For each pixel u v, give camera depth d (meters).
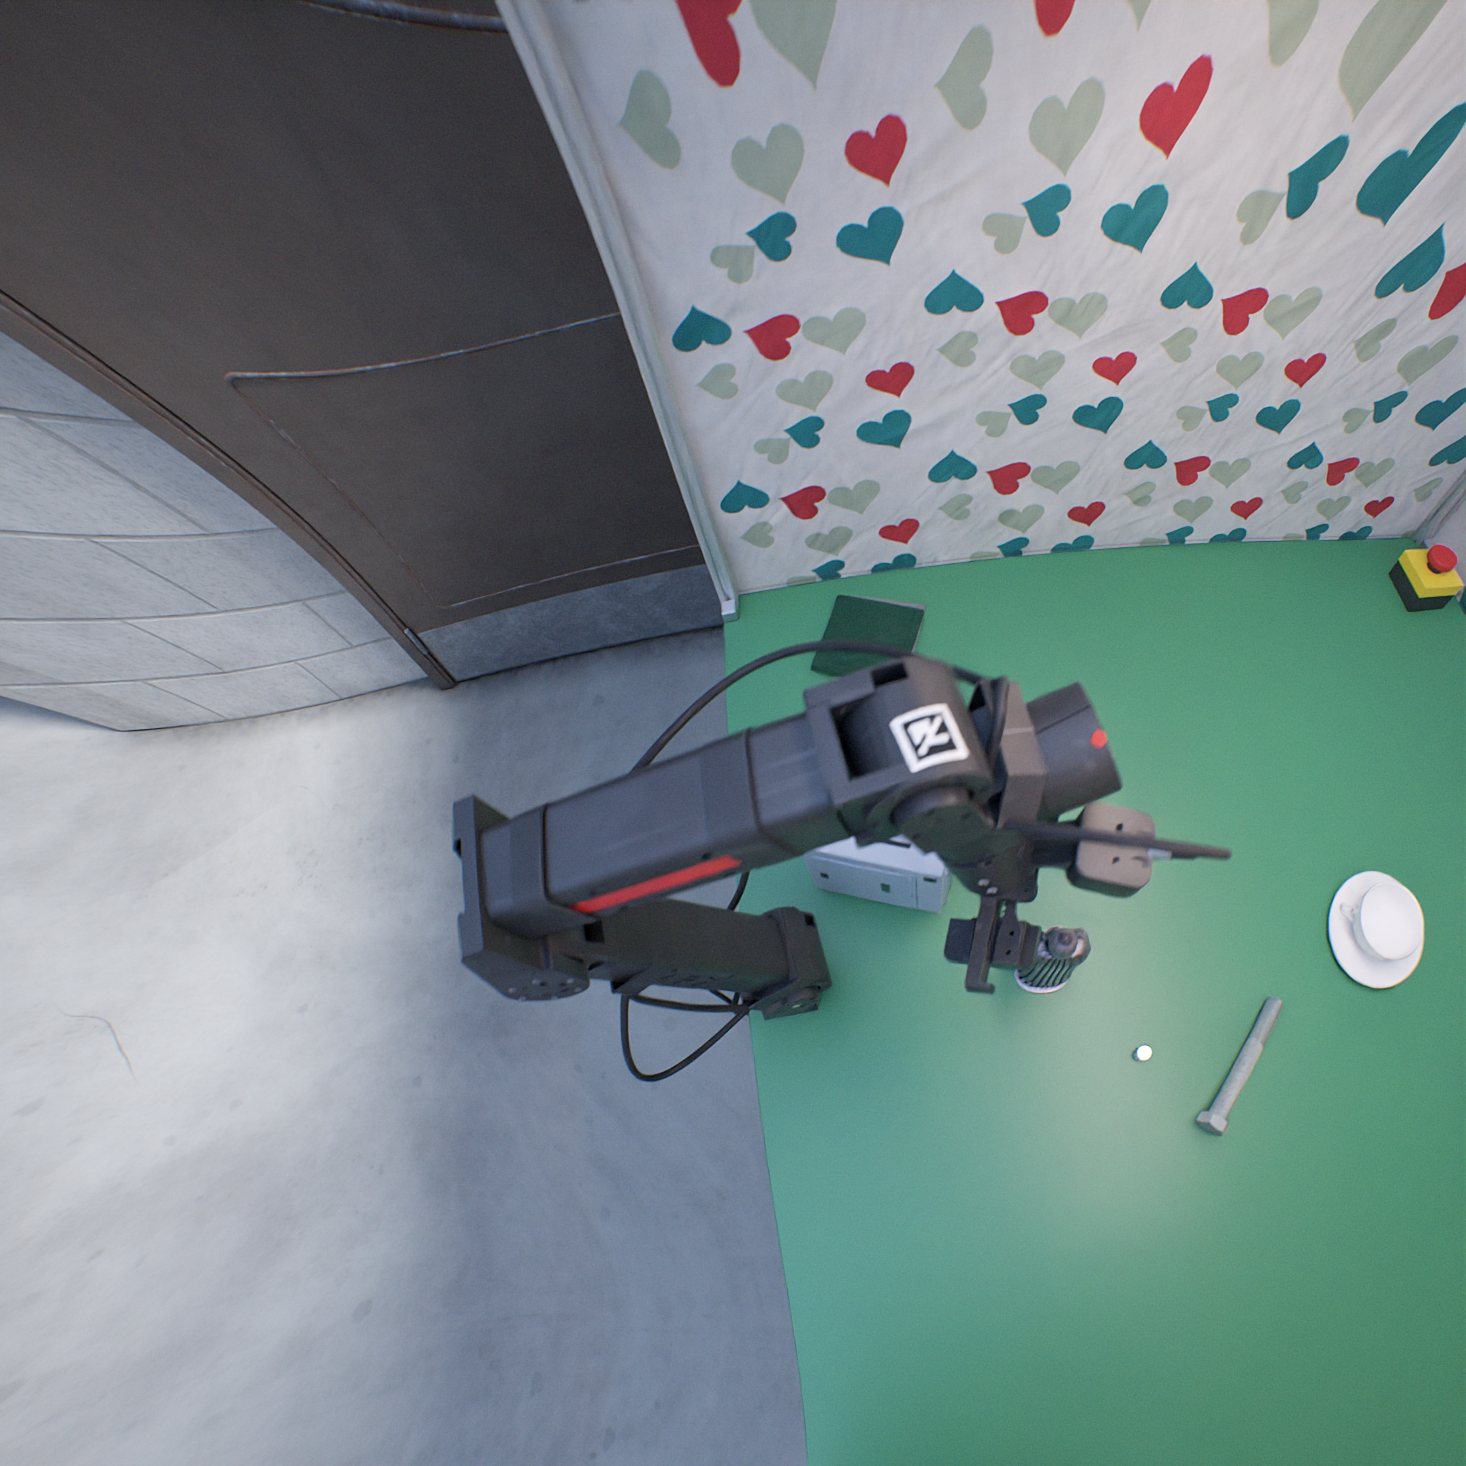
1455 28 0.478
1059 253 0.552
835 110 0.440
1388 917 0.725
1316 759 0.818
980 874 0.456
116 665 1.605
